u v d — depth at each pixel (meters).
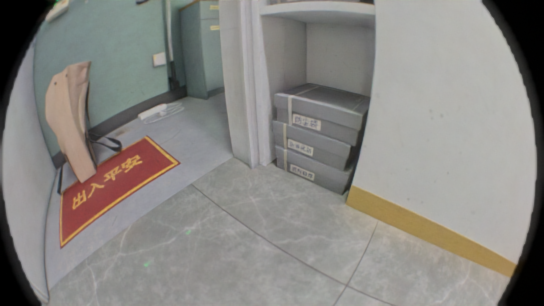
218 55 1.116
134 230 0.387
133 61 0.895
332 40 0.466
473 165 0.191
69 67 0.315
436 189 0.273
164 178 0.558
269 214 0.444
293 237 0.390
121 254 0.321
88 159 0.529
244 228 0.413
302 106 0.427
